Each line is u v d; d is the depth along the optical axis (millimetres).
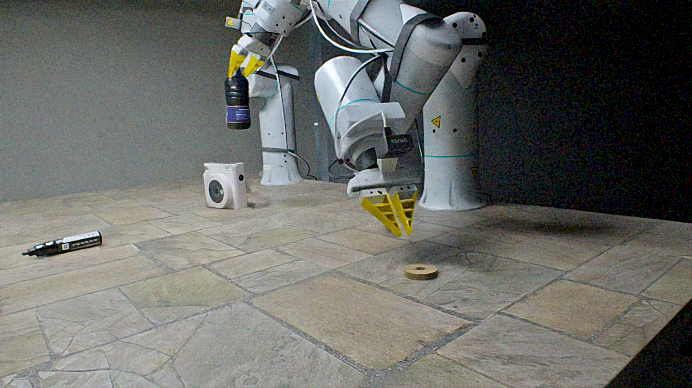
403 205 682
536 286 557
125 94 2801
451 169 1006
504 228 837
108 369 420
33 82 2500
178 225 1025
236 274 666
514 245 730
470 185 1015
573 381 361
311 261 707
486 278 593
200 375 401
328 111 765
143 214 1183
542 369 380
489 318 479
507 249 711
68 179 2649
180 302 572
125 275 691
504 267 631
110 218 1154
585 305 497
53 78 2557
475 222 895
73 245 848
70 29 2587
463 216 952
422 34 704
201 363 421
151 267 724
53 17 2531
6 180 2464
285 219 1023
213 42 3124
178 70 2992
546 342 424
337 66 781
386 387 368
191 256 773
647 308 481
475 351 415
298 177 1625
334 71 778
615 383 368
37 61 2503
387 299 544
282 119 1568
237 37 3232
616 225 814
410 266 630
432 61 721
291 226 951
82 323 525
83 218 1175
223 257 756
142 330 498
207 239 883
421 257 696
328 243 804
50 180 2593
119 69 2767
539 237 766
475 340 435
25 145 2503
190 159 3097
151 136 2922
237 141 3306
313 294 573
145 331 495
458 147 997
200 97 3102
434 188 1032
